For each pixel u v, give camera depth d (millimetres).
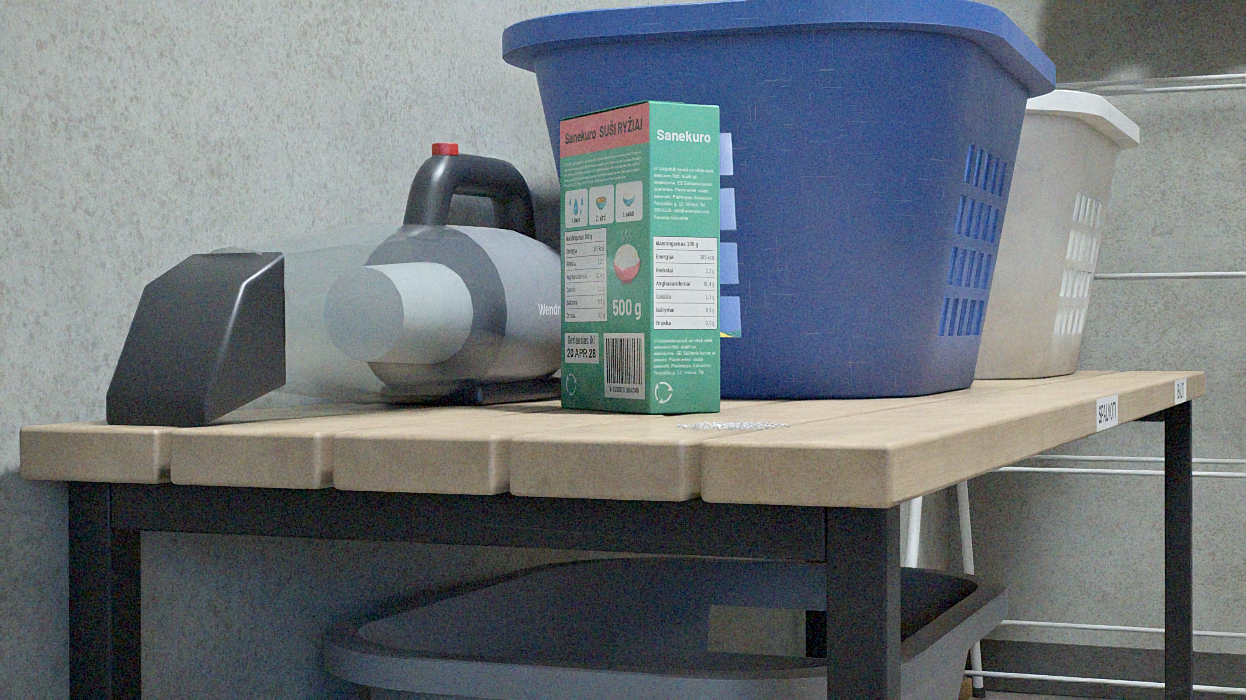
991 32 1133
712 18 1116
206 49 1019
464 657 935
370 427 849
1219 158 2583
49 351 899
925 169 1148
